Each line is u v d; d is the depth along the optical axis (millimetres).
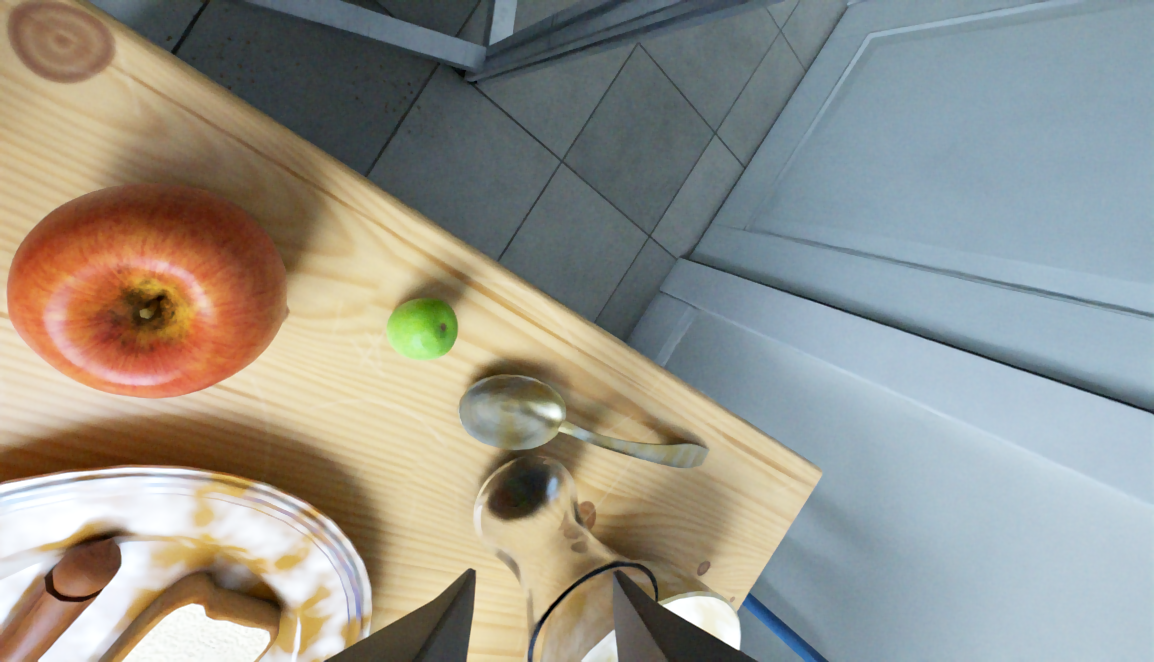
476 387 228
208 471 177
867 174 985
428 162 902
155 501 174
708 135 1179
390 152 868
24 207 149
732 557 387
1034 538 580
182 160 163
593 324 263
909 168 924
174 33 695
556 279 1097
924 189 884
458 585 136
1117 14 788
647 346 1177
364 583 221
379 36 692
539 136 986
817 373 864
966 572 609
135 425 178
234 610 197
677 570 290
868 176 981
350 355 206
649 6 397
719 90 1157
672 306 1180
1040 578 562
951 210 832
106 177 155
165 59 154
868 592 669
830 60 1214
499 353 239
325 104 803
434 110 882
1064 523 569
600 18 465
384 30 693
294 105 784
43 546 164
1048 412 607
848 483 748
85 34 144
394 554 243
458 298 221
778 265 1036
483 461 252
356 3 784
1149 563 512
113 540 169
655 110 1092
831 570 711
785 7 1178
